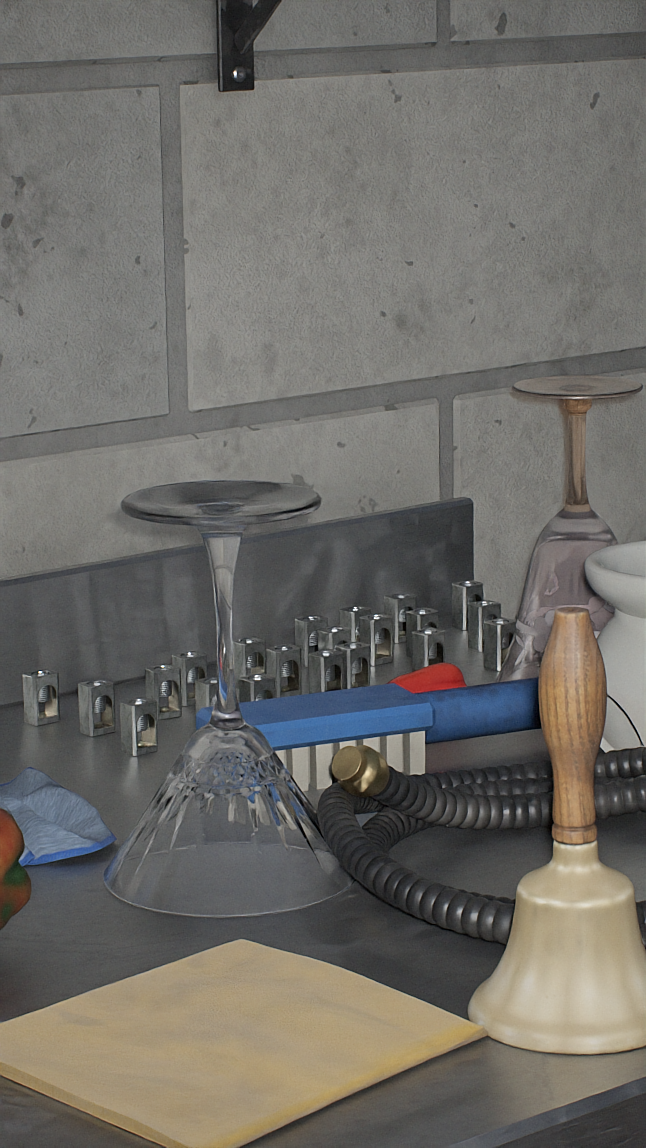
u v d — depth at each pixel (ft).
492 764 4.671
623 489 6.114
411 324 5.677
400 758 4.602
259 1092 3.314
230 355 5.412
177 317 5.330
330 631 5.208
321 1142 3.229
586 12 5.824
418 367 5.706
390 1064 3.400
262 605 5.375
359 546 5.499
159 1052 3.440
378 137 5.546
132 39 5.151
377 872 3.865
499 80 5.713
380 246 5.594
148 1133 3.220
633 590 4.411
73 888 4.101
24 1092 3.383
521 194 5.800
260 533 5.371
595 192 5.926
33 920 3.971
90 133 5.138
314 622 5.291
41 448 5.191
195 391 5.375
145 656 5.226
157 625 5.231
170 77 5.231
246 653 5.130
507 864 4.173
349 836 3.950
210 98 5.286
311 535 5.421
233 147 5.336
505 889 4.065
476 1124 3.271
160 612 5.230
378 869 3.867
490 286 5.789
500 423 5.862
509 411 5.872
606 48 5.887
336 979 3.659
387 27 5.507
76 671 5.136
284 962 3.727
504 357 5.845
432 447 5.759
